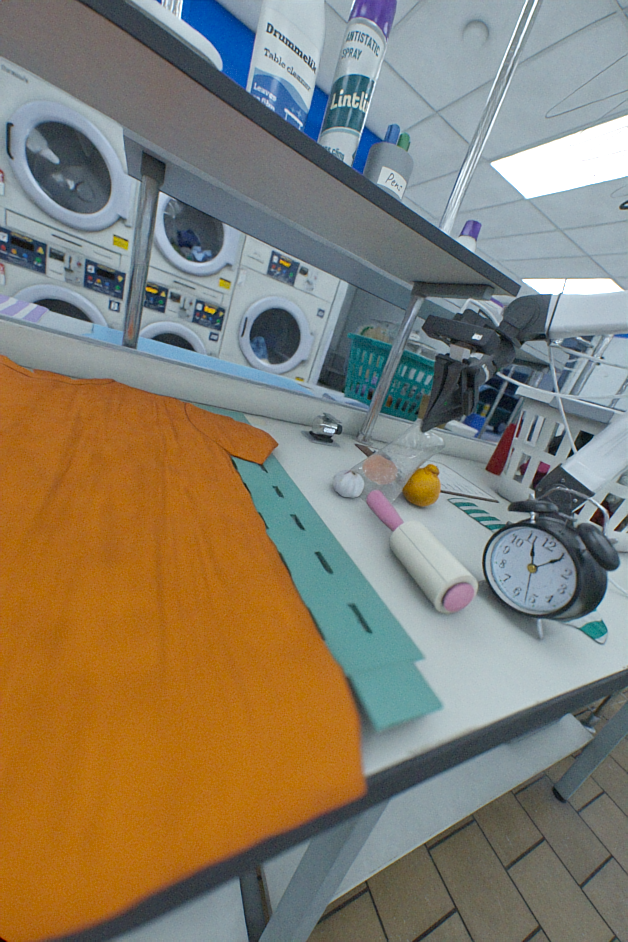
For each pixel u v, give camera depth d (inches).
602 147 94.10
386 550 18.01
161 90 16.77
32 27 15.65
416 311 33.99
